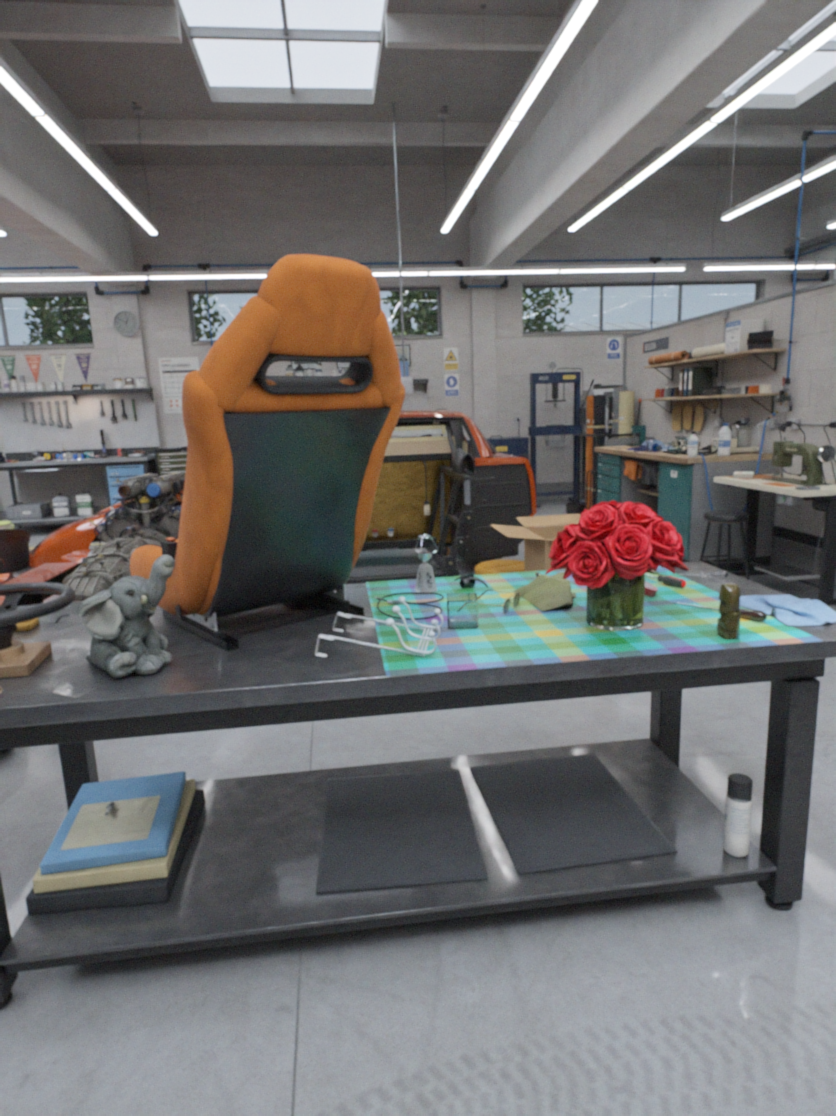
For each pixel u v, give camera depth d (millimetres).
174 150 8141
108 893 1739
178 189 8653
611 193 6673
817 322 4864
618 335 9688
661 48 3936
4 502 9126
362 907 1714
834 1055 1438
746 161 9287
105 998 1649
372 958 1736
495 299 9385
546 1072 1423
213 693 1465
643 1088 1383
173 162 8517
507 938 1784
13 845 2263
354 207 8942
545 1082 1403
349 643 1730
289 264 1402
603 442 7841
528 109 6674
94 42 5779
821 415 4881
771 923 1802
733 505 5394
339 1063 1460
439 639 1731
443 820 2054
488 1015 1561
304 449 1644
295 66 6578
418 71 6472
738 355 5519
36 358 8828
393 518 4974
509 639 1711
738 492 5378
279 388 1526
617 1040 1489
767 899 1872
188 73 6348
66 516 8701
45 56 5971
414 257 9152
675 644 1631
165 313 8914
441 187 9023
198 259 8837
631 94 4334
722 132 8021
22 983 1703
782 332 5241
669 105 4045
